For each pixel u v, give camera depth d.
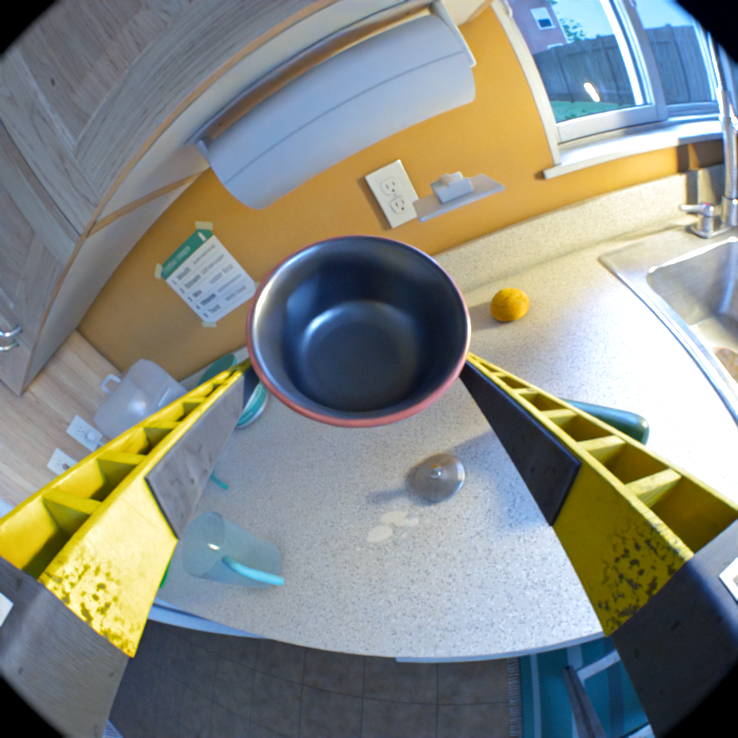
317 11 0.131
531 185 0.465
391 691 0.733
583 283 0.461
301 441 0.563
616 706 0.328
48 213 0.211
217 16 0.115
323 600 0.328
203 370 0.830
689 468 0.204
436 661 0.340
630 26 0.210
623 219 0.455
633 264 0.415
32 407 0.553
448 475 0.367
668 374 0.280
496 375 0.078
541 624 0.201
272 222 0.550
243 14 0.117
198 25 0.117
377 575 0.325
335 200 0.519
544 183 0.457
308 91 0.215
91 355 0.790
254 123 0.237
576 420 0.054
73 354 0.725
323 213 0.537
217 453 0.062
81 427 0.690
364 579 0.328
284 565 0.392
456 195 0.343
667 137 0.316
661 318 0.326
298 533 0.423
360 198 0.515
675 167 0.351
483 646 0.213
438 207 0.353
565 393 0.359
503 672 0.634
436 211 0.347
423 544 0.328
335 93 0.213
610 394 0.320
